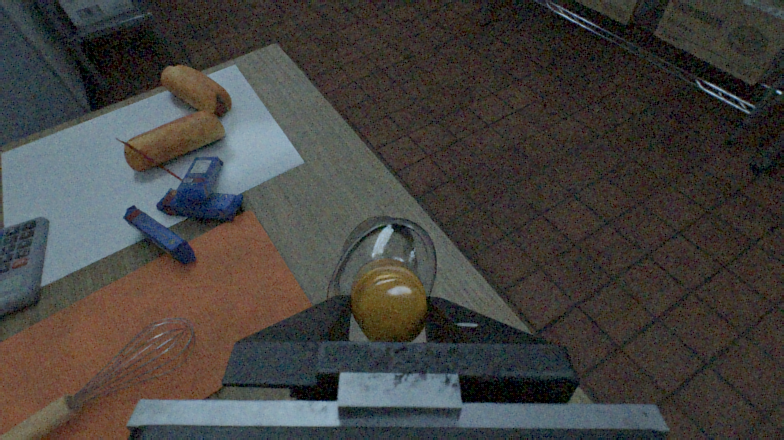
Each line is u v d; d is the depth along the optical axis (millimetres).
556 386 81
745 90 1772
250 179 615
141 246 556
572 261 1343
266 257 527
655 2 1820
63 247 564
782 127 1629
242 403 77
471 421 76
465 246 1406
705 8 1542
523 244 1395
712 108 1721
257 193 598
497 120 1772
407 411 74
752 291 1240
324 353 81
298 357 85
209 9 2569
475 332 102
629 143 1636
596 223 1424
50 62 1656
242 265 522
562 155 1624
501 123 1759
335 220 559
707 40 1584
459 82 1949
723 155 1565
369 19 2356
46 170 659
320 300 489
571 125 1721
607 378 1123
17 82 1218
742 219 1391
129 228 575
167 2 2668
